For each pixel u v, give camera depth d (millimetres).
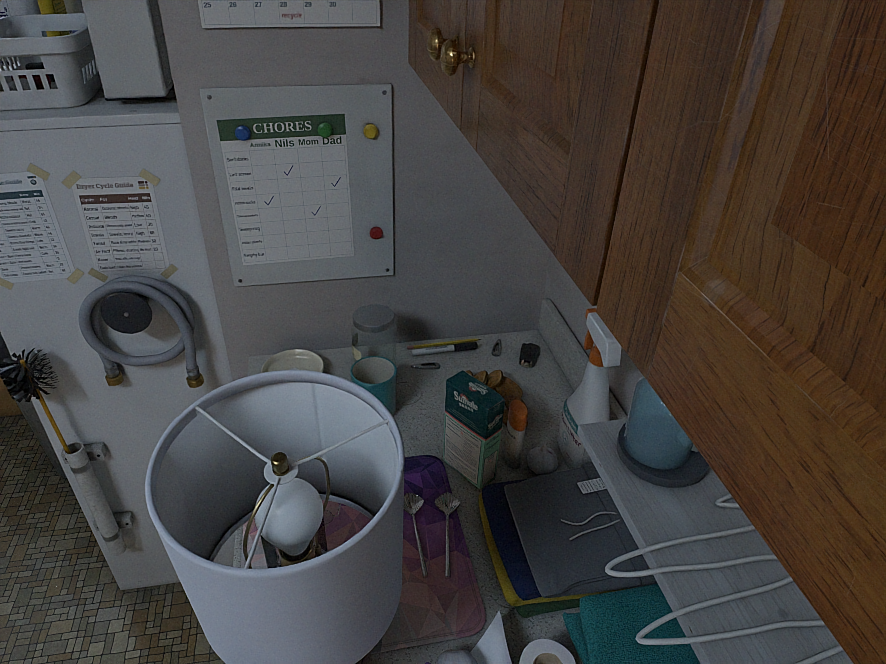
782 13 224
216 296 1220
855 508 203
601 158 363
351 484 665
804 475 225
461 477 1007
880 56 179
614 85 339
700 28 260
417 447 1060
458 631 787
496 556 859
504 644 744
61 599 1697
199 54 970
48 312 1208
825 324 217
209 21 940
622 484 709
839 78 195
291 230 1164
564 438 1027
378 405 540
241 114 1028
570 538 849
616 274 358
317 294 1264
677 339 301
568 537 854
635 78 317
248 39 973
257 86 1012
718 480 717
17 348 1238
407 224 1215
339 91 1039
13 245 1118
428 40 664
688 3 267
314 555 590
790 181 221
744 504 261
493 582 851
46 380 1294
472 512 949
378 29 1003
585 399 952
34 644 1587
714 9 250
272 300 1251
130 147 1066
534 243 1299
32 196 1077
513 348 1306
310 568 423
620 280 354
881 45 179
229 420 576
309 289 1254
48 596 1702
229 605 448
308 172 1108
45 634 1611
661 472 704
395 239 1229
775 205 230
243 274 1196
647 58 310
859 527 202
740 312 257
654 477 700
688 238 286
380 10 987
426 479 997
